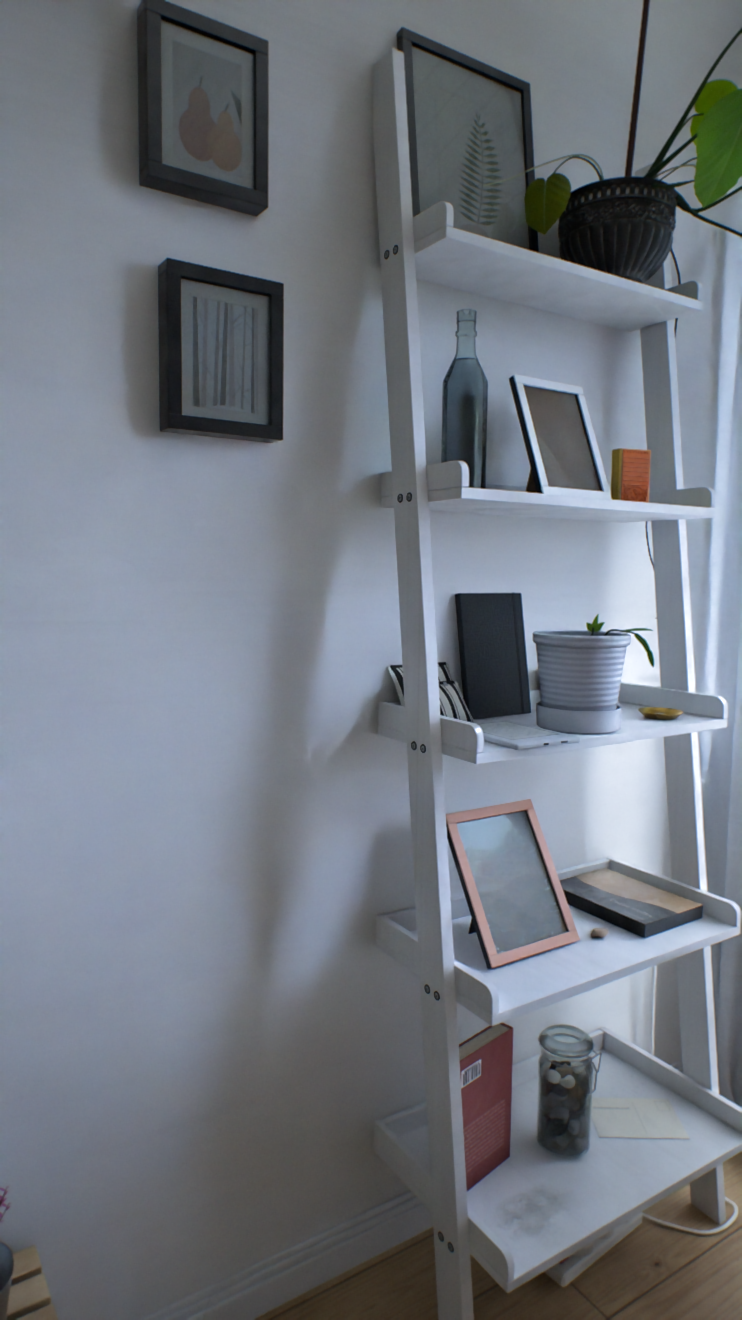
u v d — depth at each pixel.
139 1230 1.152
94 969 1.087
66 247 0.996
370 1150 1.360
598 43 1.429
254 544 1.160
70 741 1.047
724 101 1.090
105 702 1.066
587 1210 1.215
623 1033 1.688
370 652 1.279
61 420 1.009
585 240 1.290
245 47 1.060
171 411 1.046
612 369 1.513
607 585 1.553
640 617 1.610
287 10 1.121
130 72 1.019
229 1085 1.209
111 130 1.013
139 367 1.055
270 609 1.182
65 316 1.002
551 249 1.410
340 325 1.205
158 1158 1.159
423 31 1.239
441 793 1.154
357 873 1.301
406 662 1.188
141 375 1.057
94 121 1.001
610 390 1.515
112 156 1.016
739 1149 1.361
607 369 1.506
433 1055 1.172
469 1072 1.230
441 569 1.340
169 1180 1.170
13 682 1.005
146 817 1.108
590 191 1.274
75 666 1.042
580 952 1.279
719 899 1.404
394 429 1.189
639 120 1.497
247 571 1.158
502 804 1.355
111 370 1.036
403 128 1.162
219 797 1.163
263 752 1.194
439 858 1.148
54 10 0.968
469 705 1.340
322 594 1.225
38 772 1.029
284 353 1.161
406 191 1.160
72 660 1.040
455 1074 1.149
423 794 1.167
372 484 1.256
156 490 1.079
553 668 1.246
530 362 1.406
